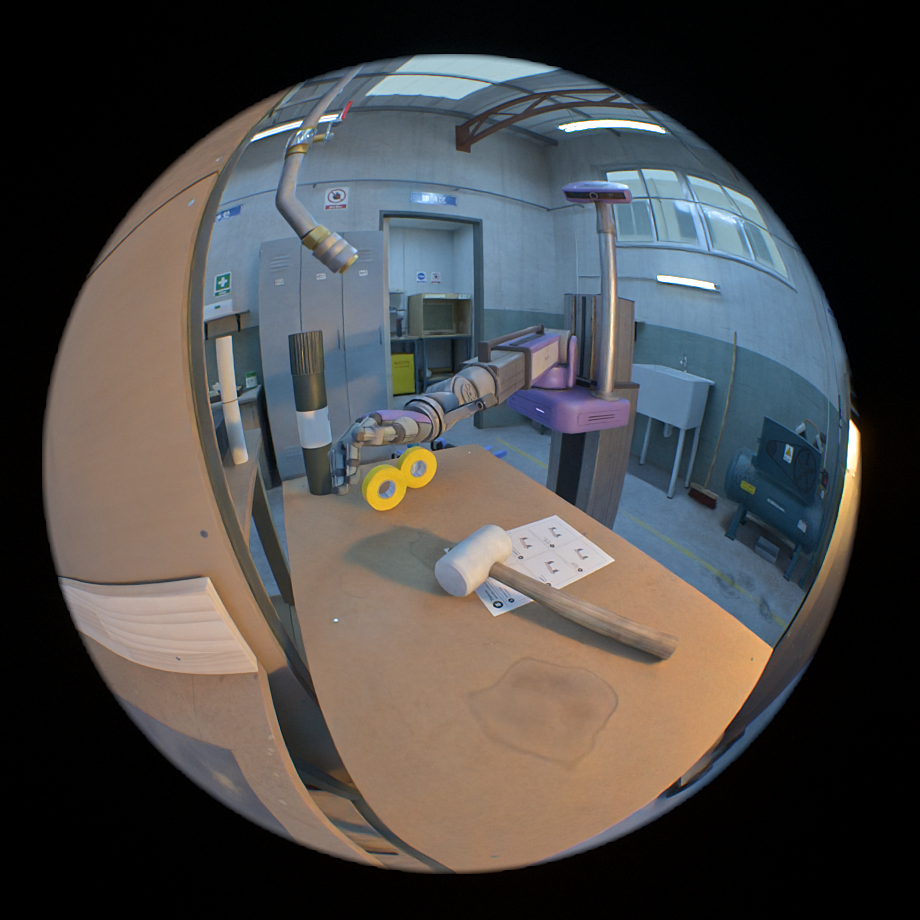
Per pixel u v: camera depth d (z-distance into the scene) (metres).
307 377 0.558
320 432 0.606
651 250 2.044
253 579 0.294
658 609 0.354
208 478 0.227
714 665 0.238
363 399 2.402
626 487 2.295
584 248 2.709
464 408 0.462
